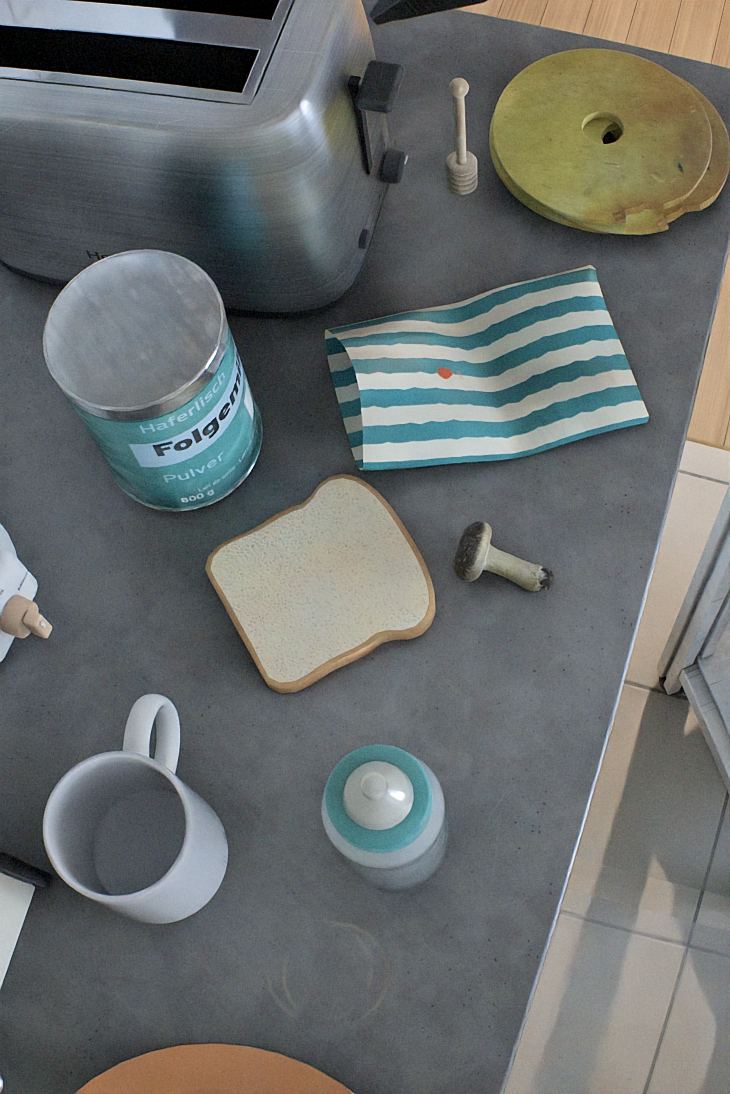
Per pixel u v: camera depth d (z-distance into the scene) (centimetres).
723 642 157.6
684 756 168.1
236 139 72.5
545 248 90.1
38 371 89.5
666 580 176.6
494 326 87.2
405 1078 71.9
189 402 73.9
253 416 83.7
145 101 73.4
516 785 77.4
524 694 79.3
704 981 157.8
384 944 74.7
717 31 209.3
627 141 89.7
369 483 84.8
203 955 75.1
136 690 81.1
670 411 85.2
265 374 88.1
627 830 165.3
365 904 75.6
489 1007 73.0
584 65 92.5
